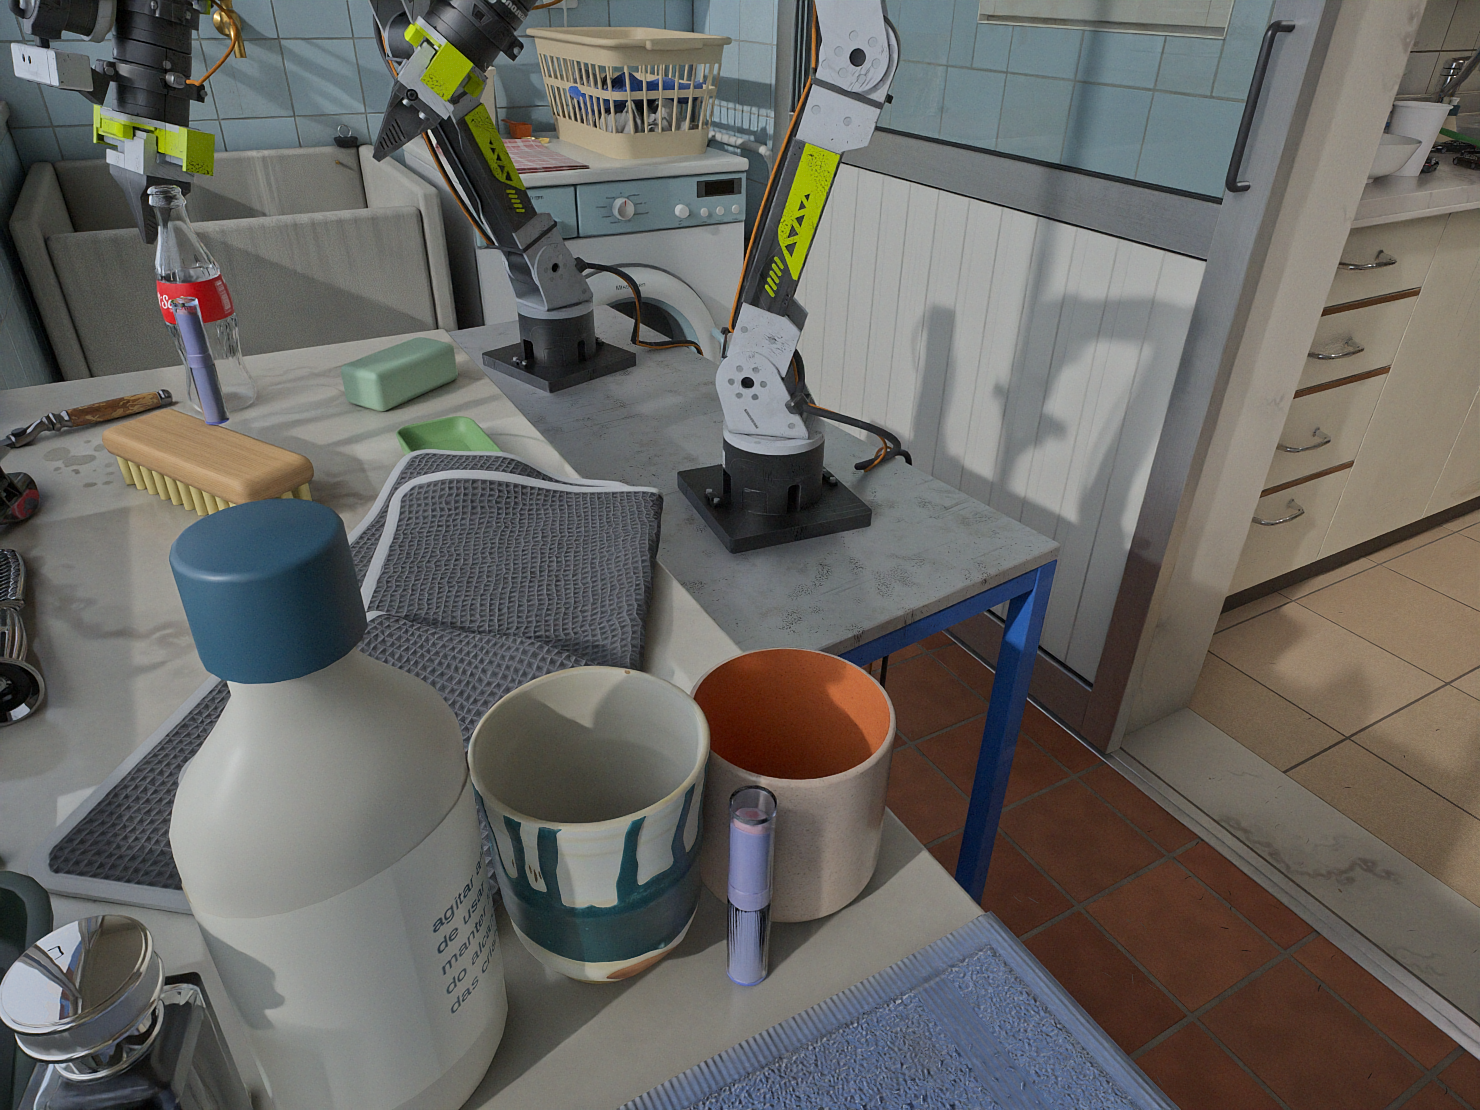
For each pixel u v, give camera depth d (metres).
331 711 0.229
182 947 0.361
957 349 1.793
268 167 2.066
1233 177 1.199
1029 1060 0.318
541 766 0.357
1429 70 2.410
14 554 0.584
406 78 0.687
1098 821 1.568
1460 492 2.268
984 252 1.669
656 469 0.976
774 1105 0.303
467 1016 0.292
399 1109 0.284
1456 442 2.130
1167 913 1.415
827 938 0.369
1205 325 1.322
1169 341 1.393
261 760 0.222
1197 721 1.785
